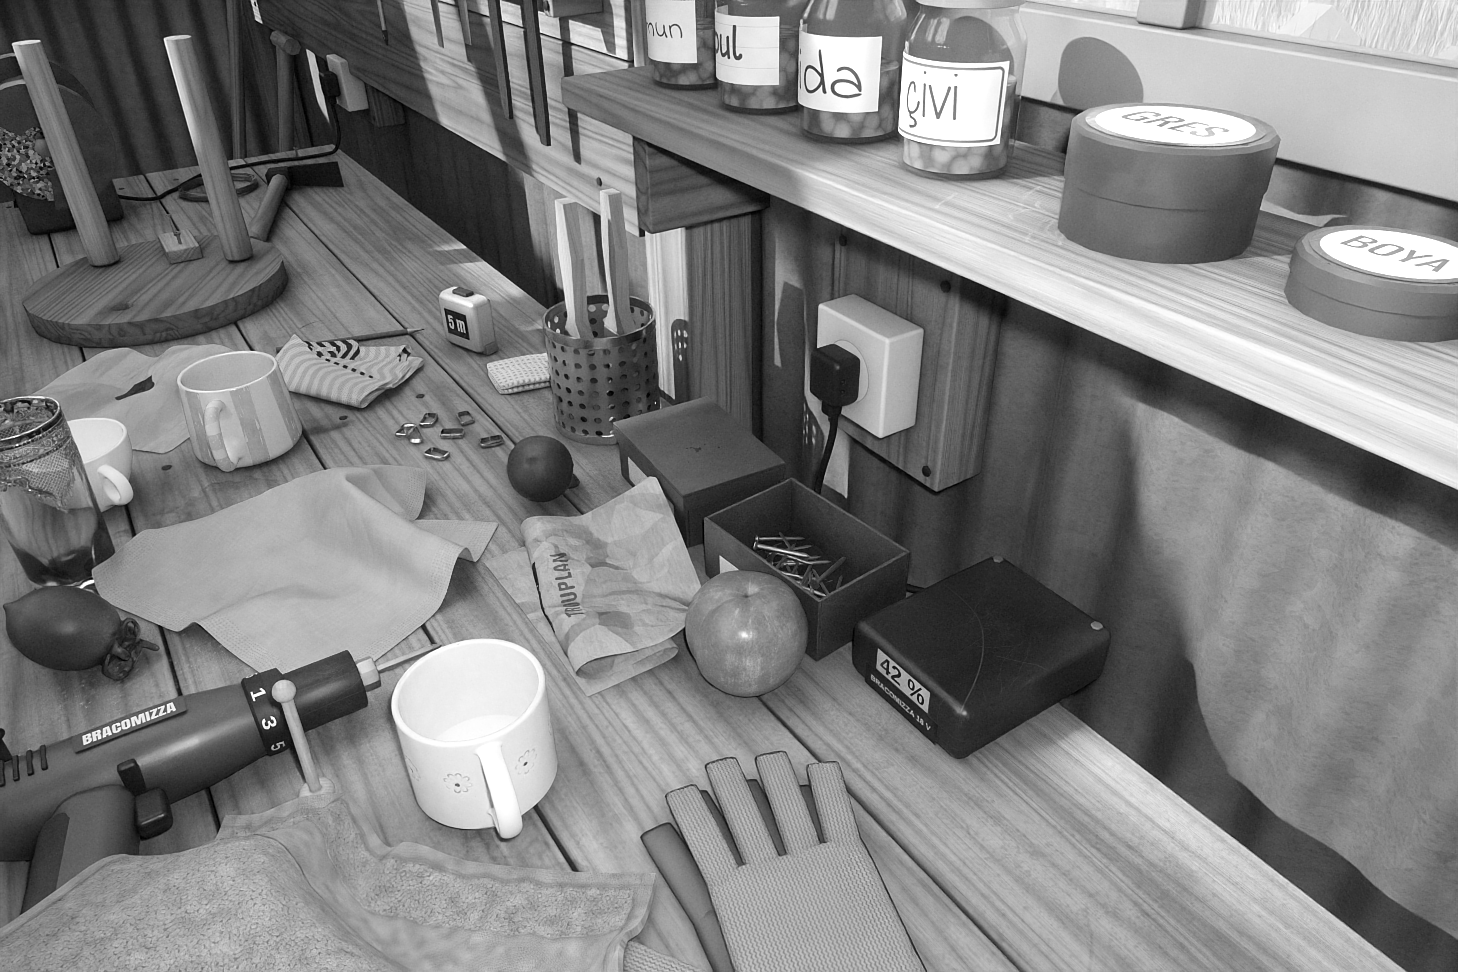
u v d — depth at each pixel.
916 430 0.806
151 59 2.374
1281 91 0.496
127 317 1.178
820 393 0.788
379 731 0.673
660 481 0.839
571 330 0.956
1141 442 0.706
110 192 1.541
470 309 1.116
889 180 0.564
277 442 0.956
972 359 0.761
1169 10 0.537
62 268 1.315
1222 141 0.436
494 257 1.721
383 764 0.650
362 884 0.567
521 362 1.104
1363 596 0.596
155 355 1.162
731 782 0.606
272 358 0.965
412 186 1.975
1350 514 0.602
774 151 0.617
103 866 0.518
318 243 1.467
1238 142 0.435
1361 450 0.586
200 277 1.280
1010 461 0.822
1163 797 0.619
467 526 0.866
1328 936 0.540
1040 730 0.666
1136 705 0.795
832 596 0.700
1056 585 0.817
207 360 0.967
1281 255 0.461
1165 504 0.699
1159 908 0.556
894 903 0.560
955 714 0.625
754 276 1.064
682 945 0.541
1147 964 0.529
